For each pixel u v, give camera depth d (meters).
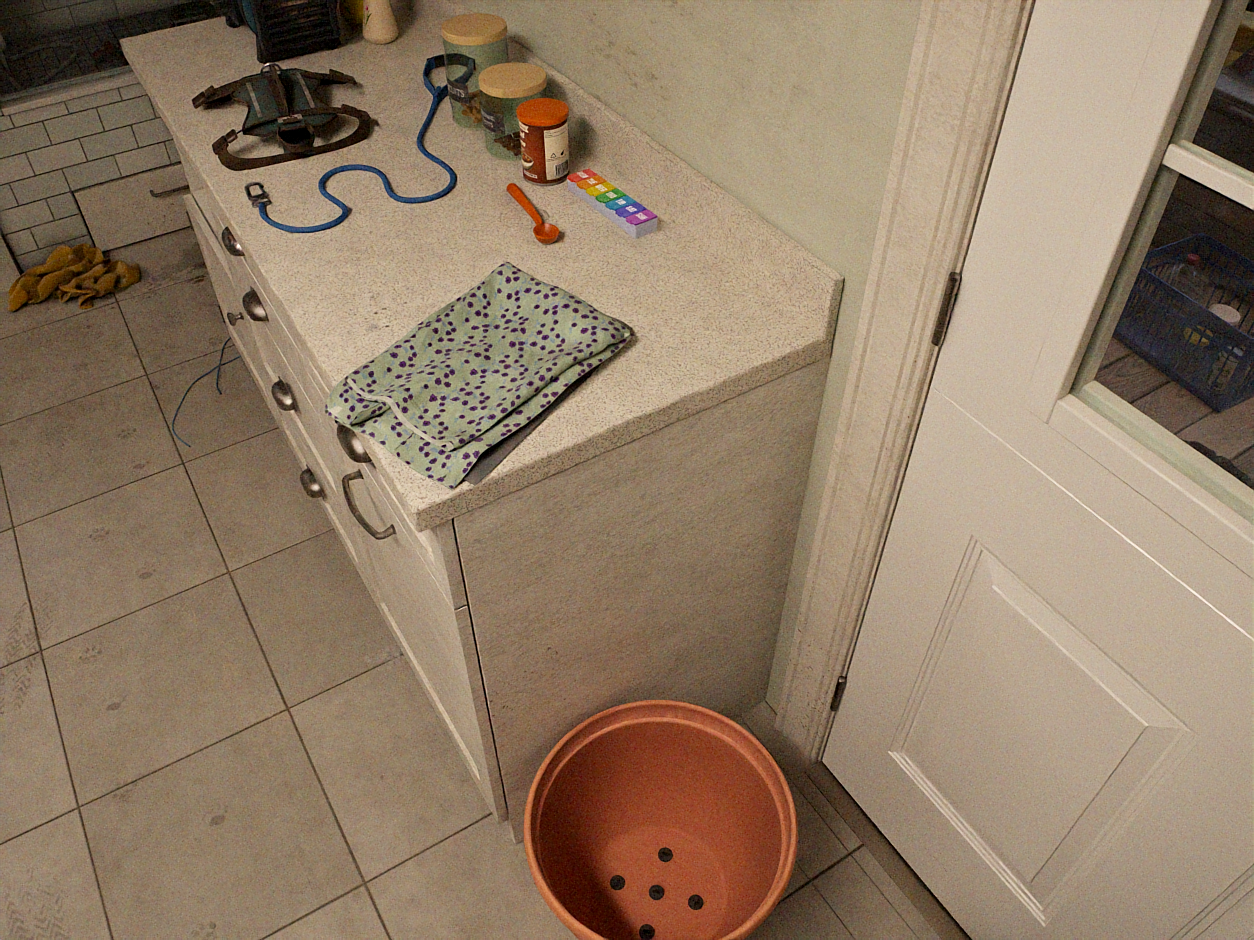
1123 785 1.144
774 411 1.324
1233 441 2.460
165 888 1.644
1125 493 0.975
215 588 2.111
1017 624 1.195
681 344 1.270
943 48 0.939
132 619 2.049
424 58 1.927
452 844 1.710
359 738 1.856
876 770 1.642
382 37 1.963
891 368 1.195
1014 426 1.074
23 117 2.697
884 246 1.116
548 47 1.671
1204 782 1.022
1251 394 2.559
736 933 1.312
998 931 1.495
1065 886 1.315
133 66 1.946
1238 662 0.929
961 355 1.104
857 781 1.716
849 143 1.129
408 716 1.891
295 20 1.866
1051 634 1.154
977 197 0.997
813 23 1.103
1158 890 1.145
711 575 1.502
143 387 2.589
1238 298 2.916
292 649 1.999
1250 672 0.921
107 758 1.817
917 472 1.252
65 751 1.827
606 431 1.155
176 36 2.024
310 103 1.671
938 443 1.195
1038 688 1.205
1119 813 1.170
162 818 1.735
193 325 2.786
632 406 1.183
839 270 1.233
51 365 2.656
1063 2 0.829
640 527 1.318
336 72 1.788
